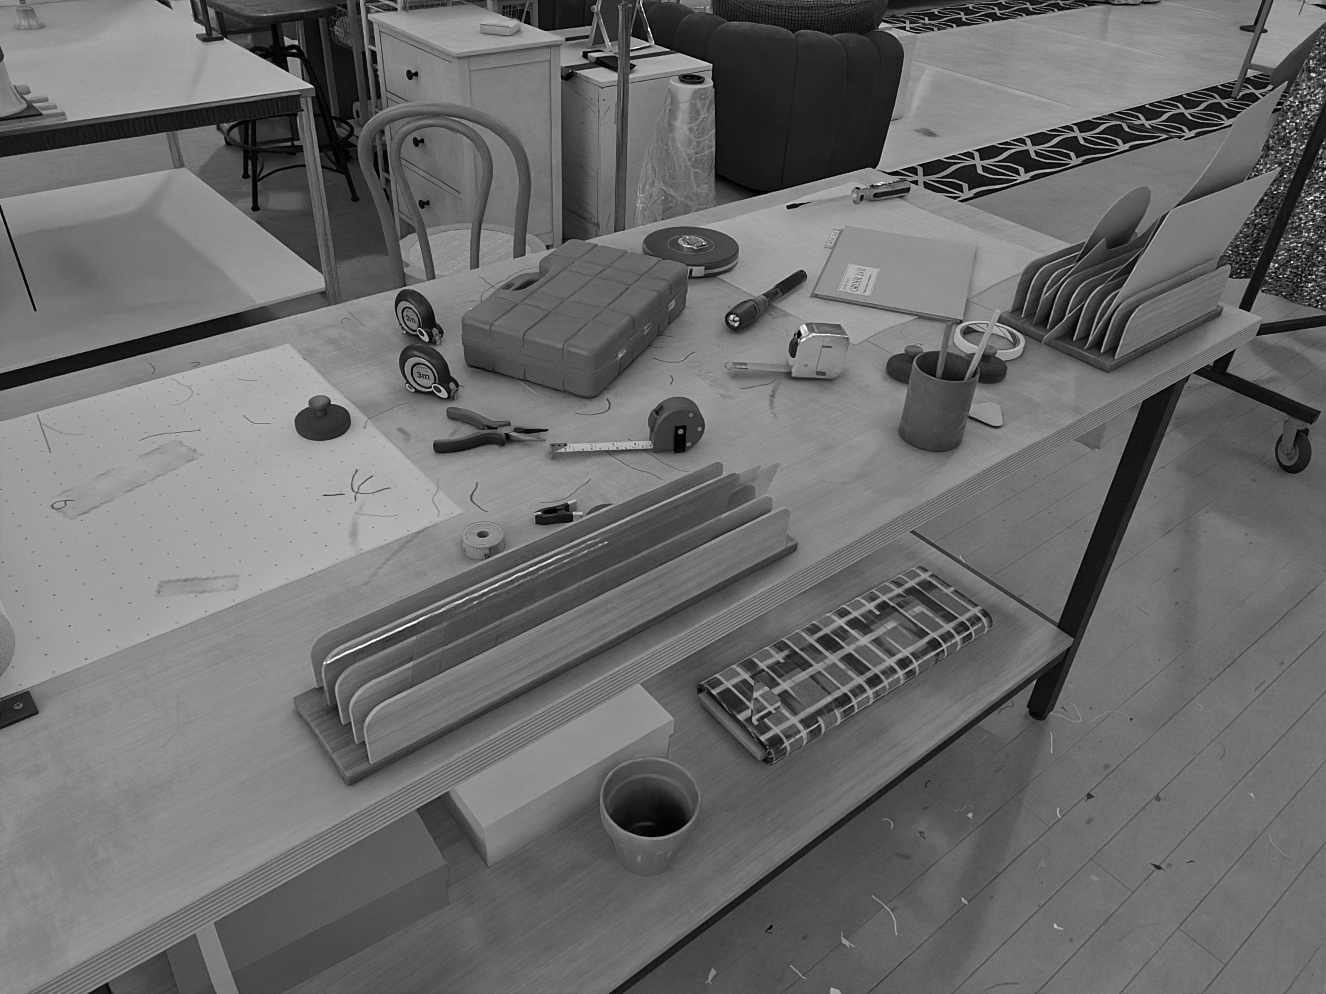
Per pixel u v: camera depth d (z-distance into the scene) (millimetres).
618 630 911
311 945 1290
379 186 2423
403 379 1281
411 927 1394
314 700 836
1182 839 1860
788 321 1466
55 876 711
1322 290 2962
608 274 1396
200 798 769
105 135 2377
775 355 1381
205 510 1048
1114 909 1738
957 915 1714
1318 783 1981
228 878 717
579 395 1263
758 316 1474
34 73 2636
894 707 1763
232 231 3295
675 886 1464
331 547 1011
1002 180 4774
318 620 928
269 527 1031
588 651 898
